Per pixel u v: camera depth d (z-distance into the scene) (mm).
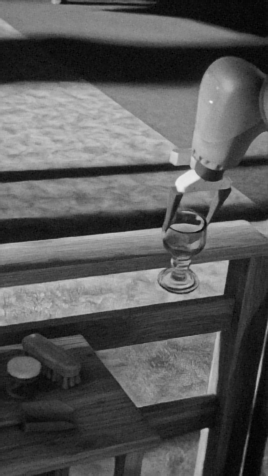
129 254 2088
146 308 2240
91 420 1783
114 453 1726
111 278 4131
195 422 2458
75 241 2120
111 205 4895
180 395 3354
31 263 1995
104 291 4012
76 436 1734
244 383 2435
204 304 2296
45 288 3980
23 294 3912
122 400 1854
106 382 1906
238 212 4994
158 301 3982
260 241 2231
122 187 5147
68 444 1710
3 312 3758
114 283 4090
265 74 1697
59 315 3783
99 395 1861
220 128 1646
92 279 4103
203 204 5045
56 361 1867
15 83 6789
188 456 3041
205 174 1749
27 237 4426
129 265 2078
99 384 1896
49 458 1668
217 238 2220
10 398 1821
